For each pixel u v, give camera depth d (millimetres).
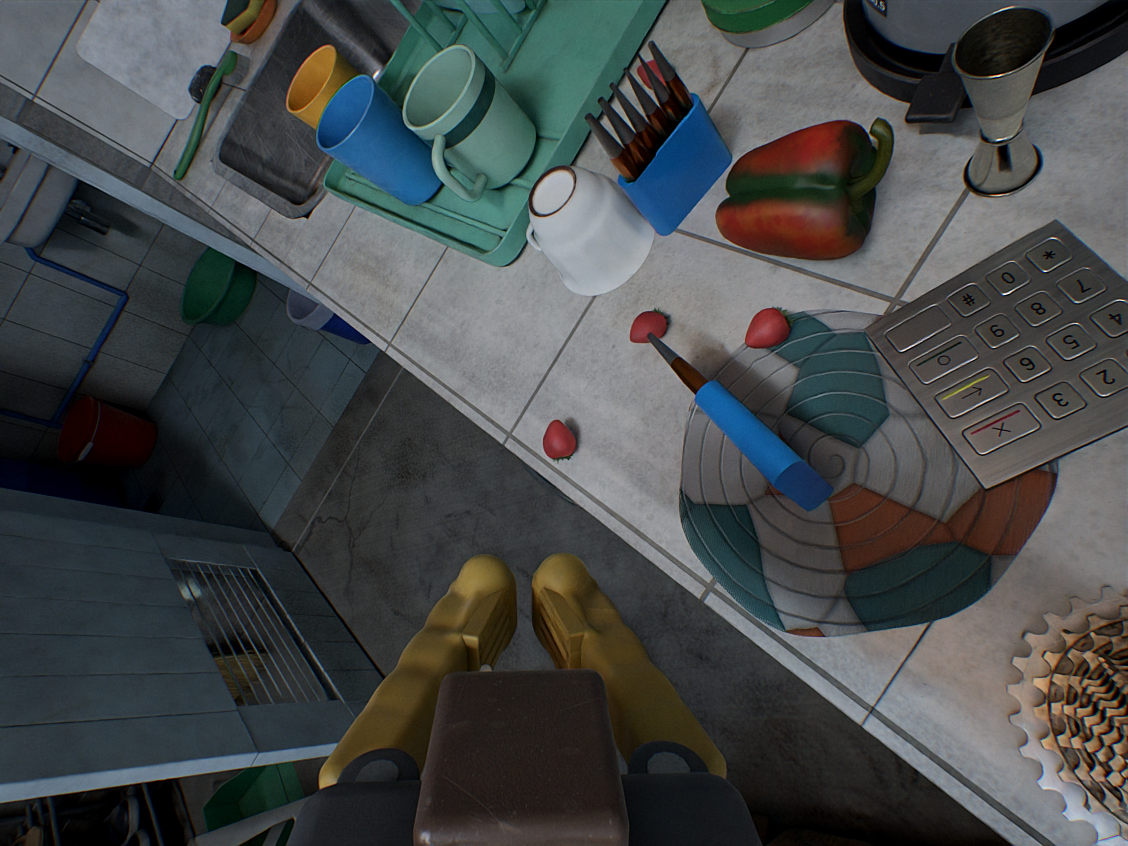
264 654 1859
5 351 2437
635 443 436
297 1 1068
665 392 435
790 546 356
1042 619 287
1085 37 338
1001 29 292
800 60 454
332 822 114
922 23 352
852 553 337
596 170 539
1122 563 278
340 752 147
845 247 354
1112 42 328
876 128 323
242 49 1162
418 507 1678
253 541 1927
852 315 375
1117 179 322
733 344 417
